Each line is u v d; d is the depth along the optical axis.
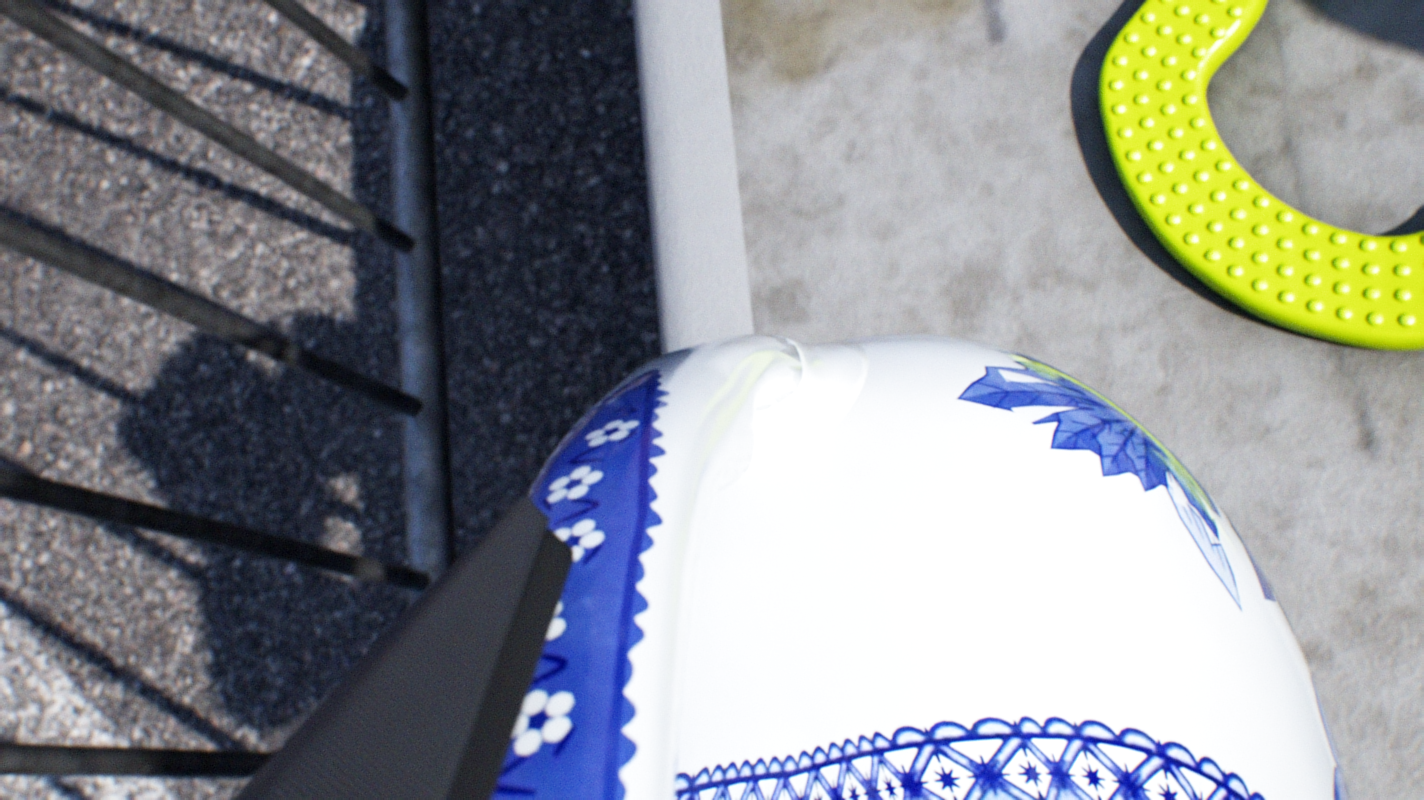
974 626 0.102
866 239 0.269
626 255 1.148
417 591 0.972
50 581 1.270
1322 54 0.248
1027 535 0.107
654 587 0.067
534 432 1.138
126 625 1.230
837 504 0.109
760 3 0.289
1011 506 0.108
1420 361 0.231
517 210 1.195
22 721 1.244
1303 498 0.232
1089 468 0.113
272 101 1.316
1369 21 0.246
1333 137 0.244
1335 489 0.230
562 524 0.071
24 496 0.665
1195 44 0.247
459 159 1.228
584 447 0.078
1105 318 0.250
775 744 0.100
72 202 1.372
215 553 1.216
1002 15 0.270
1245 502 0.235
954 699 0.099
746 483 0.113
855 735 0.099
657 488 0.073
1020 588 0.104
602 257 1.155
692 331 0.277
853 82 0.278
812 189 0.275
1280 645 0.118
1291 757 0.112
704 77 0.290
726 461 0.085
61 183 1.383
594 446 0.078
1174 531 0.113
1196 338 0.244
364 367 1.210
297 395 1.226
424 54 1.097
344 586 1.164
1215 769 0.104
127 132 1.369
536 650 0.056
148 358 1.293
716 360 0.093
